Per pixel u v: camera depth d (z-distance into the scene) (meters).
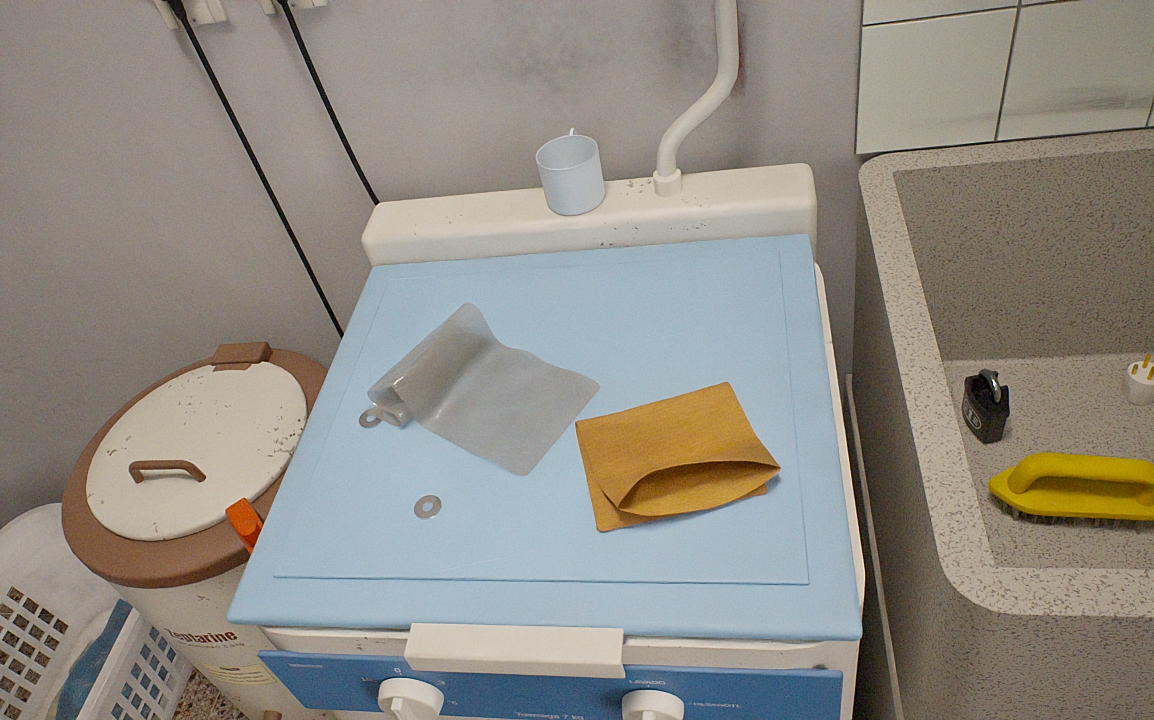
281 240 1.178
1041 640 0.595
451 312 0.898
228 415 1.152
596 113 0.980
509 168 1.047
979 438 1.021
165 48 0.992
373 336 0.896
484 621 0.641
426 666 0.641
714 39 0.901
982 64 0.876
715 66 0.922
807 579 0.610
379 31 0.944
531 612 0.638
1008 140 0.939
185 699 1.610
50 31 0.996
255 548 0.733
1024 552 0.917
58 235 1.226
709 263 0.873
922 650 0.713
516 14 0.910
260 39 0.969
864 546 1.061
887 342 0.802
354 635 0.672
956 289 1.036
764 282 0.837
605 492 0.678
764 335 0.787
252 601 0.694
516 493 0.714
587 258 0.924
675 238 0.919
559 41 0.925
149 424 1.172
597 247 0.941
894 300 0.800
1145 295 1.007
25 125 1.096
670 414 0.718
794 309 0.808
